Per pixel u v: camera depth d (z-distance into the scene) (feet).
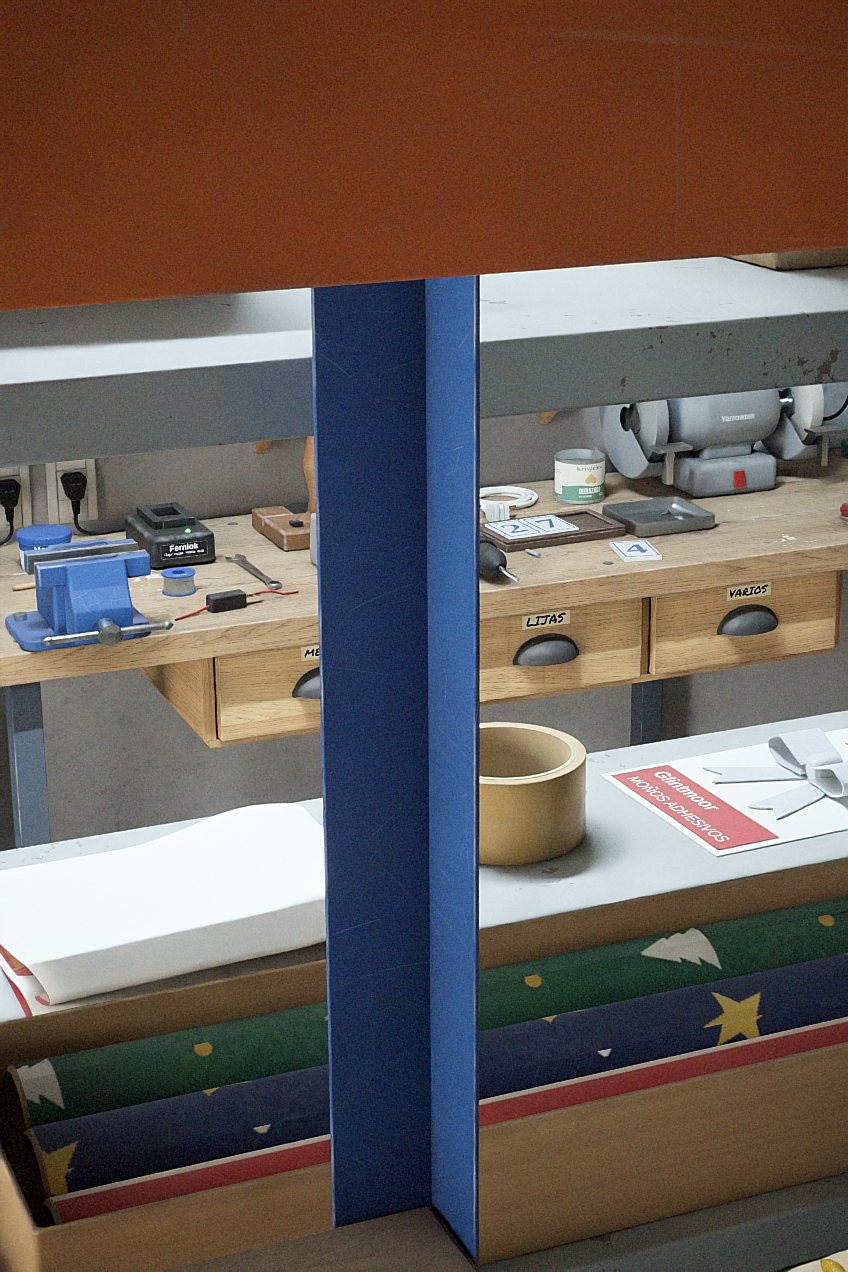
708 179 0.828
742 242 0.842
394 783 2.282
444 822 2.271
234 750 11.471
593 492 11.216
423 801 2.303
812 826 4.017
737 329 2.423
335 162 0.769
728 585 10.318
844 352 2.487
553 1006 3.095
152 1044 2.934
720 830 3.999
